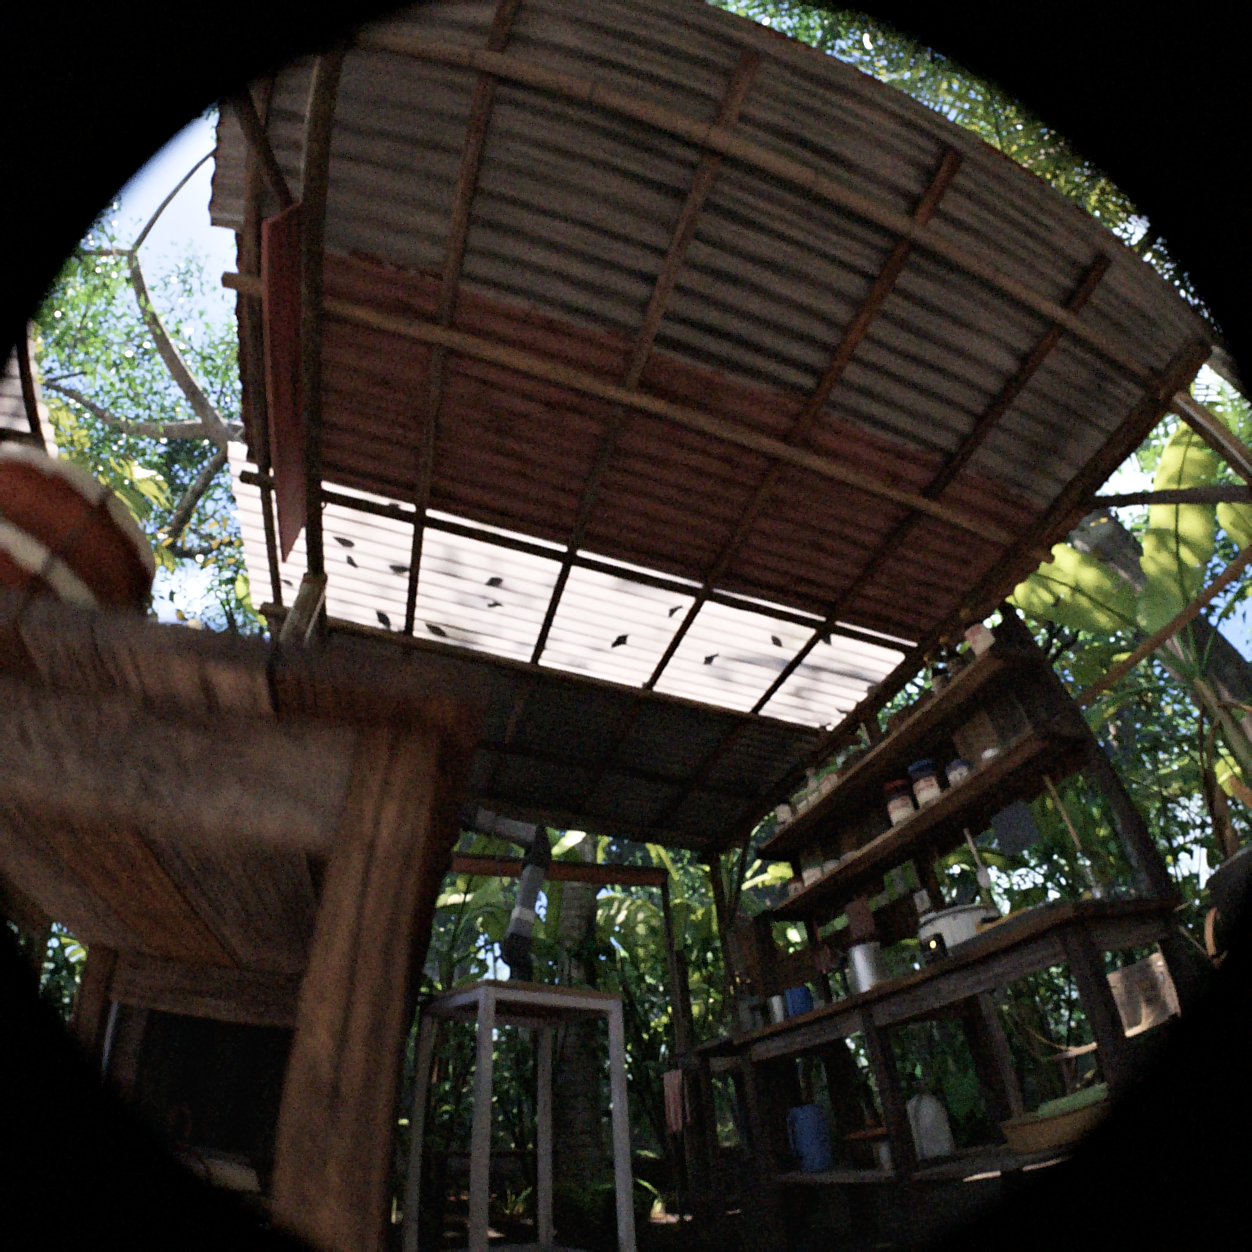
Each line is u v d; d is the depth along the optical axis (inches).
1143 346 64.05
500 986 49.34
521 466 80.87
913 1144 55.83
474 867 136.17
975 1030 67.11
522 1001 49.93
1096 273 57.50
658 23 45.29
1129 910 46.67
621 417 73.93
